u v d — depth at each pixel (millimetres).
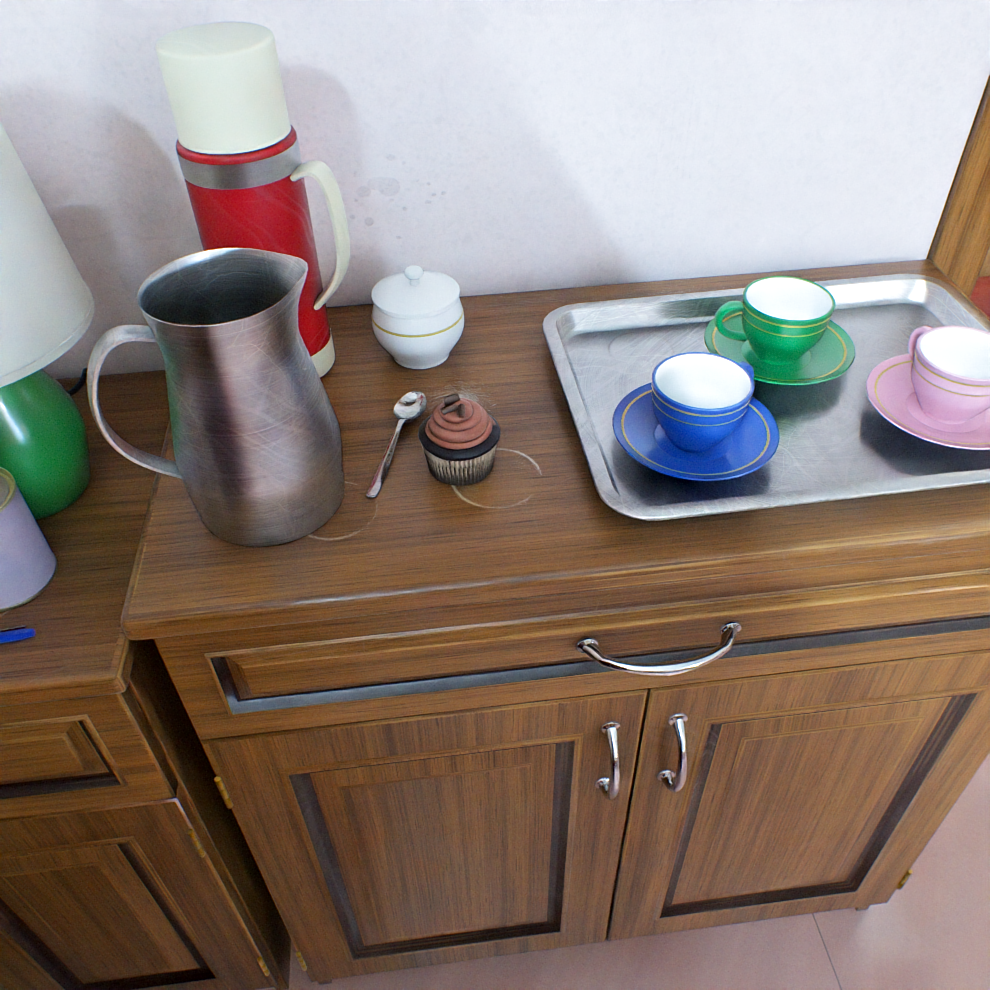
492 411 780
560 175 869
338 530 674
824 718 849
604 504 689
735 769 888
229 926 990
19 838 810
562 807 905
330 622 657
